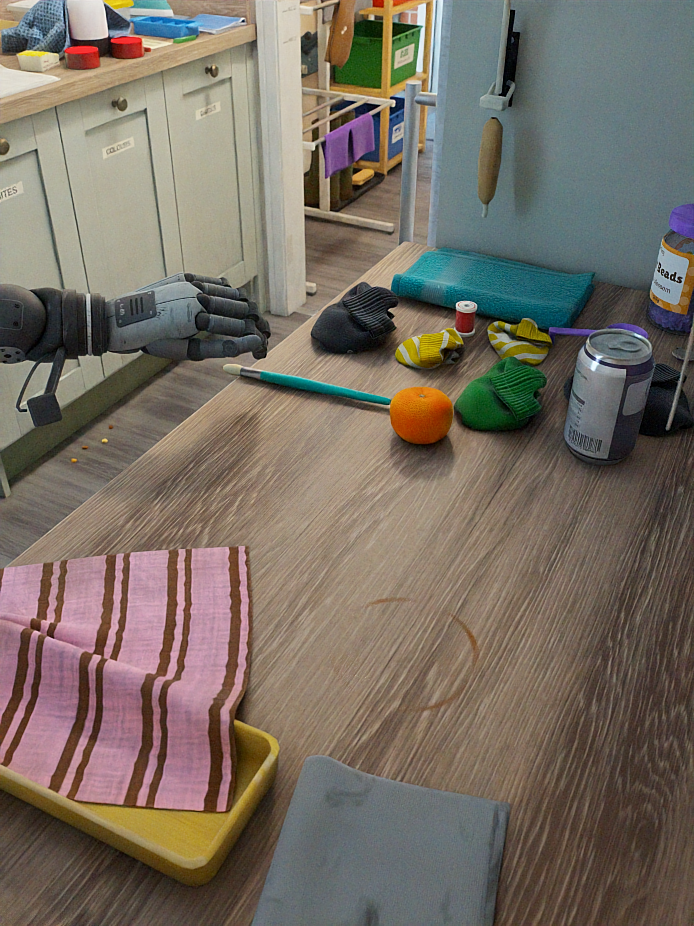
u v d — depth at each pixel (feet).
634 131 3.435
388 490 2.586
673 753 1.868
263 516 2.487
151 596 2.225
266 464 2.685
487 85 3.608
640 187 3.535
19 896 1.612
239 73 8.354
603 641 2.119
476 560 2.346
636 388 2.508
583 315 3.499
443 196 3.958
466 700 1.976
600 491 2.589
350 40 9.380
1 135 6.135
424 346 3.143
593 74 3.397
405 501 2.546
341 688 2.000
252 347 2.705
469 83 3.638
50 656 1.957
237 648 2.089
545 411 2.934
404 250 4.007
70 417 7.957
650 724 1.927
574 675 2.035
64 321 2.632
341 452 2.738
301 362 3.185
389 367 3.160
